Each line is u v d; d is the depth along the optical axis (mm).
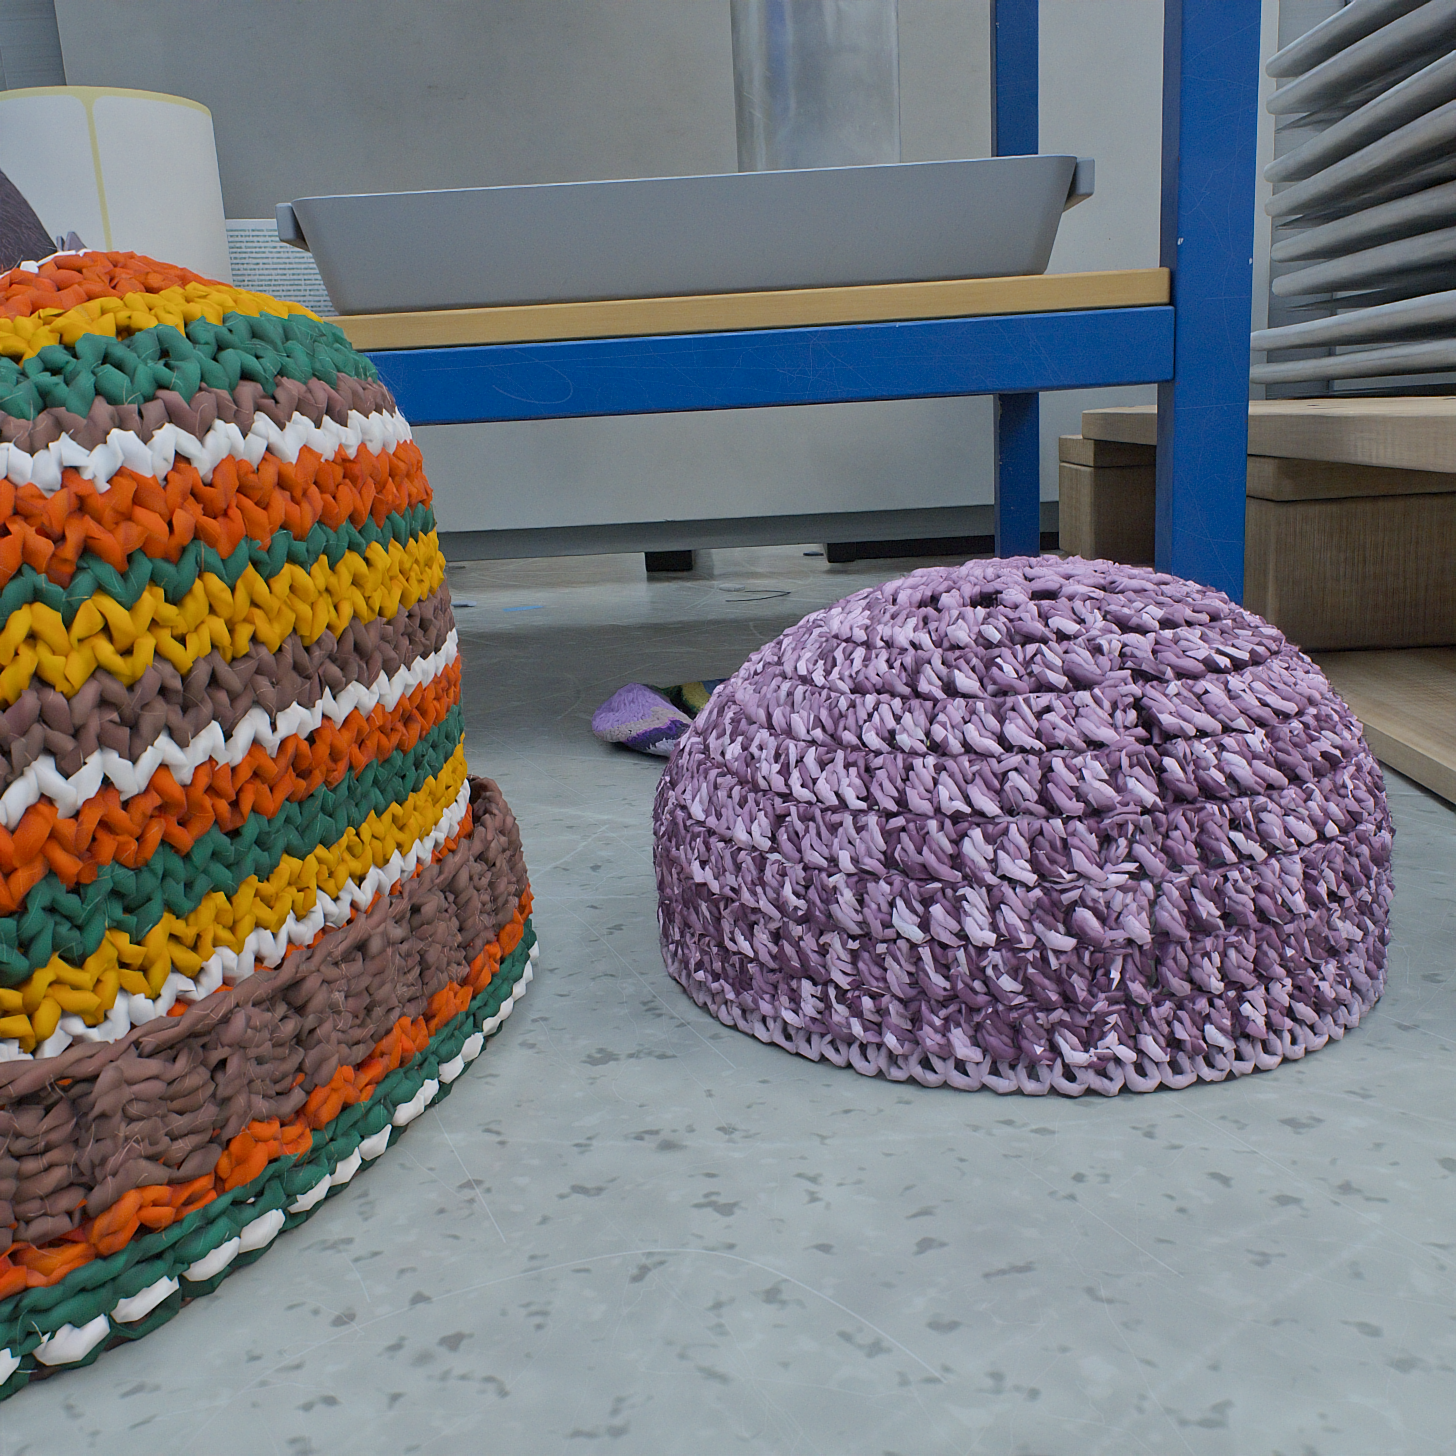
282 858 296
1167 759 330
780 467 1354
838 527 1382
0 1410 246
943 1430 228
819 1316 257
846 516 1379
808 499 1360
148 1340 262
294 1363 253
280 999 287
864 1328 253
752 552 1650
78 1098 249
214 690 269
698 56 1279
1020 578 378
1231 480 591
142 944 266
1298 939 337
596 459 1359
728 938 373
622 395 593
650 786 631
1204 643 352
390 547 317
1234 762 334
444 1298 269
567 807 604
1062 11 1260
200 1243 266
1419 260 937
